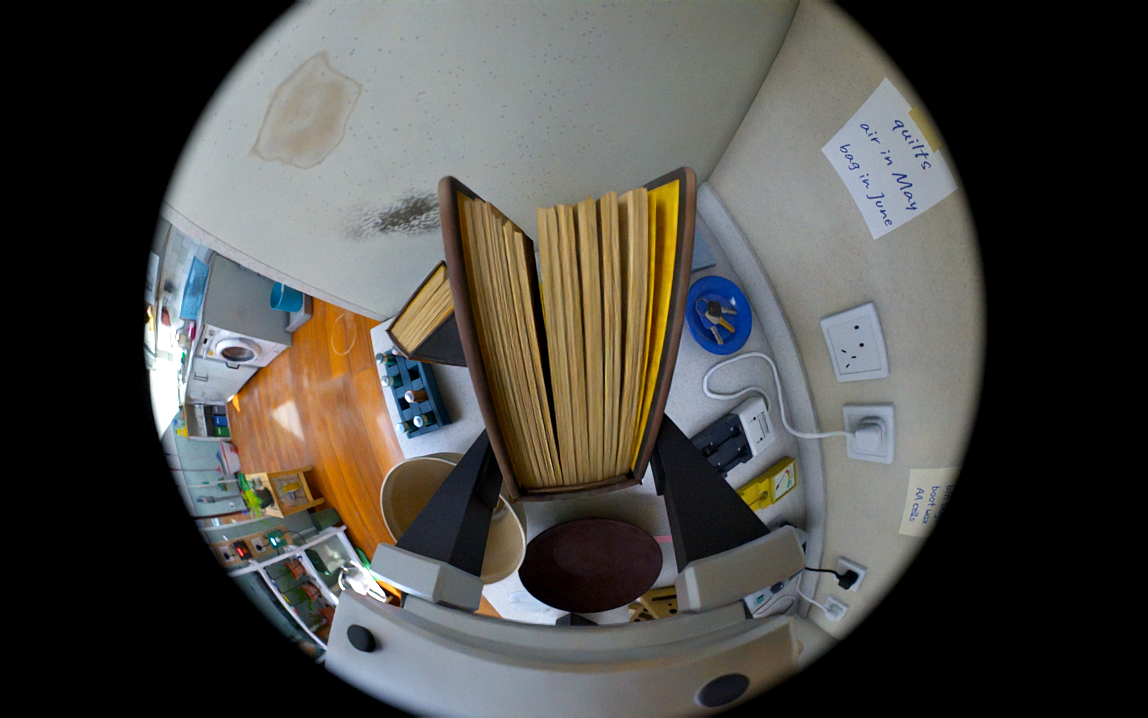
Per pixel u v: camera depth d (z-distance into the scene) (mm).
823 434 204
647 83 141
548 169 214
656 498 275
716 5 56
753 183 237
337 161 104
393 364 297
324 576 586
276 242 116
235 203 56
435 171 163
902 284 85
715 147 242
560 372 55
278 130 51
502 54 94
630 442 65
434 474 262
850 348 166
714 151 250
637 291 52
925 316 60
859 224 119
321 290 205
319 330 1249
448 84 100
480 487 62
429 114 115
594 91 142
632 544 252
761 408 264
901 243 75
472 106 124
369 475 1052
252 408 1121
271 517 518
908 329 84
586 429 61
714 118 191
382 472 1059
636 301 52
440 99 108
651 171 265
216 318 504
